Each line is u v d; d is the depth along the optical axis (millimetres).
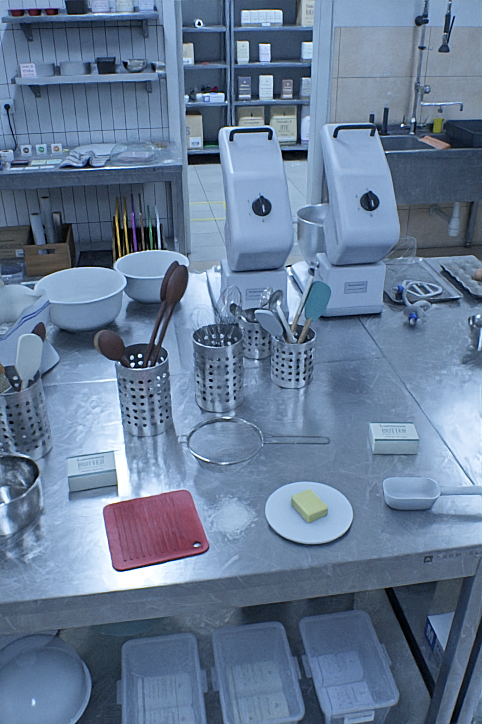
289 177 6754
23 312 1617
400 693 1640
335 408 1596
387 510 1287
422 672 1909
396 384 1688
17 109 4049
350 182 1800
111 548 1199
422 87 4130
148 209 4227
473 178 4077
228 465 1325
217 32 7005
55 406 1612
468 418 1555
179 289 1462
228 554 1192
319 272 2022
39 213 4091
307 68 7328
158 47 3995
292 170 7006
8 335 1558
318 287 1664
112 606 1152
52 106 4072
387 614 1851
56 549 1204
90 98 4083
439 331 1941
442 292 2173
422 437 1492
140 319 2023
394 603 1926
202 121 7451
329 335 1923
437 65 4294
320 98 4281
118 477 1379
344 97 4312
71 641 1780
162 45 3992
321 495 1309
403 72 4285
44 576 1148
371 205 1767
